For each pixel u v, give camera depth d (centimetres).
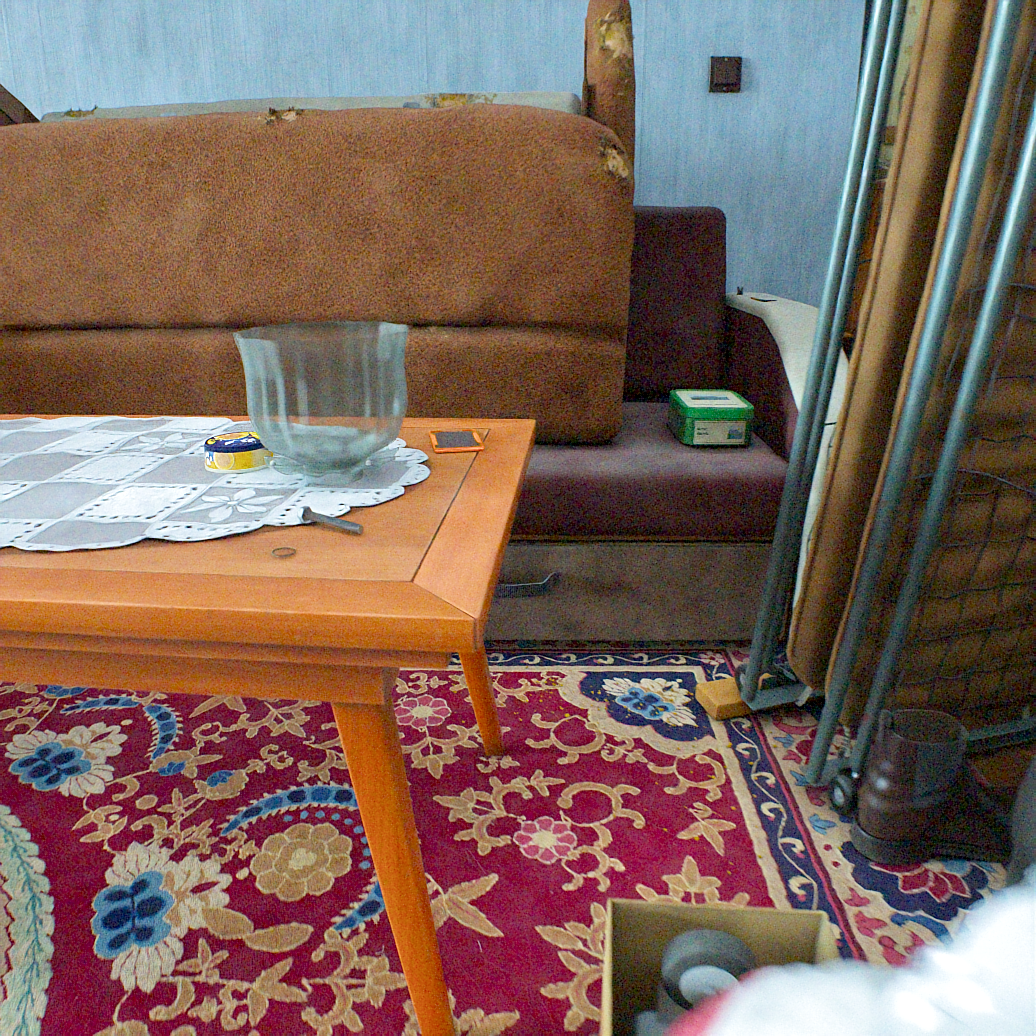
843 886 93.0
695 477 131.4
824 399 104.1
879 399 95.8
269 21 183.9
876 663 102.7
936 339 79.2
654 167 194.2
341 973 82.2
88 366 138.6
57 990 79.1
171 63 187.2
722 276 182.7
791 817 104.7
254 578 57.8
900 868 95.5
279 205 129.4
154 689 63.3
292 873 95.6
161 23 184.1
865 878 94.1
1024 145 70.6
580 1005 78.7
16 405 143.6
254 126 128.8
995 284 75.7
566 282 130.5
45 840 100.0
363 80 188.3
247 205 129.8
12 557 61.7
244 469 82.4
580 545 137.6
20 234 133.7
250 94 189.6
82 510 71.2
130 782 111.5
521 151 126.0
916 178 84.0
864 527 104.4
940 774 91.8
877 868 95.6
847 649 97.1
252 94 189.6
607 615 141.4
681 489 131.6
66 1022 75.6
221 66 187.4
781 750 118.6
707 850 99.2
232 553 62.5
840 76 186.0
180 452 91.8
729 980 59.3
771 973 21.1
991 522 95.7
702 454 138.8
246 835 101.8
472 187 127.4
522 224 128.5
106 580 57.4
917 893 91.6
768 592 113.5
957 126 82.0
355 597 54.7
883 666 96.9
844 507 102.3
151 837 101.1
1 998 77.8
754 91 187.7
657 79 187.2
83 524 68.9
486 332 133.6
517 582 139.4
